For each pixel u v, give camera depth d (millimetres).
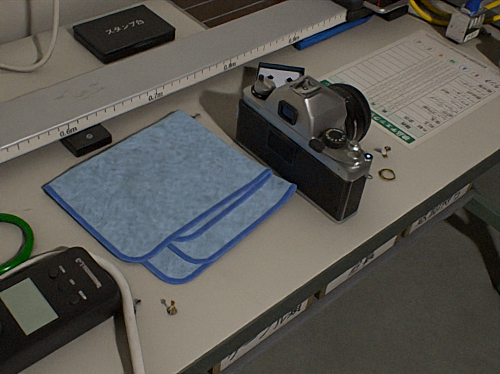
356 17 795
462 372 1360
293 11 775
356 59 764
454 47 802
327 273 531
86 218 539
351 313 1446
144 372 432
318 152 529
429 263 1574
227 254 529
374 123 675
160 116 655
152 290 496
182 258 518
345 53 772
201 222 544
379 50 783
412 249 1603
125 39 725
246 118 599
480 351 1402
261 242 541
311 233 554
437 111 700
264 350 1116
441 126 681
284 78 693
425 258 1584
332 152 527
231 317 484
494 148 661
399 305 1473
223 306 491
